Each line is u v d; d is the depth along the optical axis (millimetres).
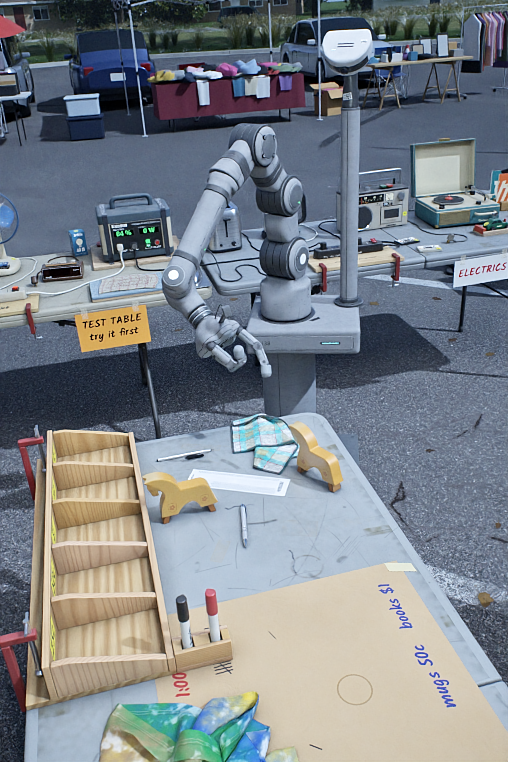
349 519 1489
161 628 1235
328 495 1566
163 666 1147
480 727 1048
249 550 1420
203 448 1763
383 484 2797
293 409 2176
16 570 2471
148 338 2821
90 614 1245
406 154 8819
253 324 2026
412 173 3502
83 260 3204
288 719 1077
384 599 1283
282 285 2001
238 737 1034
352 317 2032
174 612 1283
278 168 1816
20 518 2731
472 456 2935
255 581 1342
